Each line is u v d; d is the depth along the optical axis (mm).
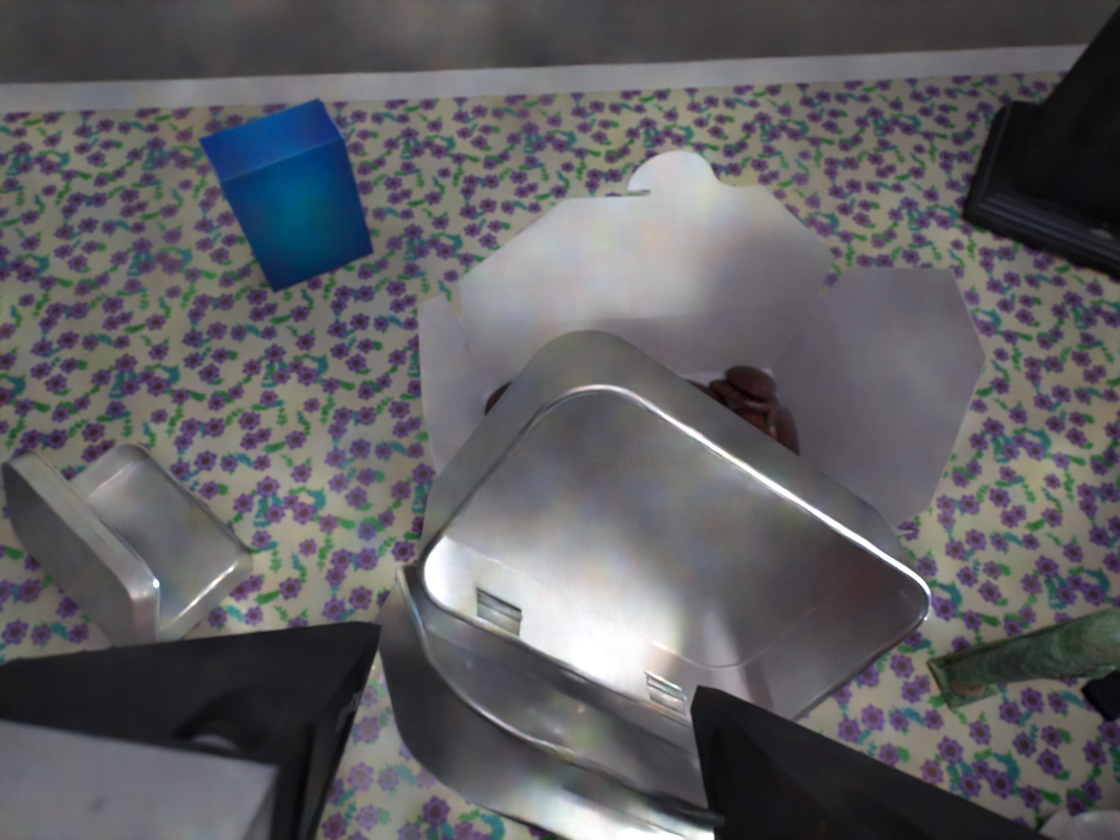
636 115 538
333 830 346
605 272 374
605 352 135
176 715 73
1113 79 418
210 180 496
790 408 437
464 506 136
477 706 99
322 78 540
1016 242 506
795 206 511
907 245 501
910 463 339
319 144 389
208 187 494
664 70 559
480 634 161
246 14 591
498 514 164
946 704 381
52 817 54
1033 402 456
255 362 443
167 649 92
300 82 537
